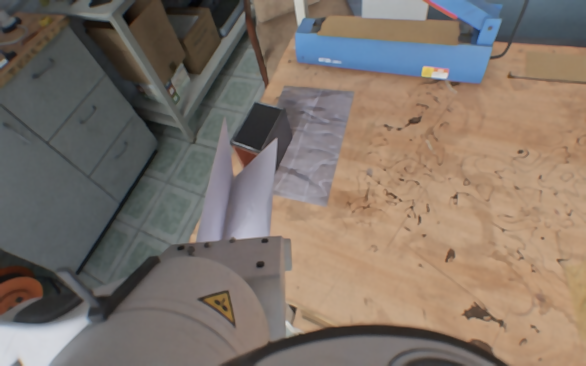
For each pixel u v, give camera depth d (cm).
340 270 44.3
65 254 145.0
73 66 132.3
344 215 48.5
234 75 216.6
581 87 50.7
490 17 48.7
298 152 57.1
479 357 6.7
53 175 133.2
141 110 191.4
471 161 48.4
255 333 12.3
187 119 180.5
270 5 149.2
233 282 13.5
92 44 174.8
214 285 12.3
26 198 125.1
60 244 141.9
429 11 78.6
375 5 83.4
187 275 12.3
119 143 160.8
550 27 70.1
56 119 130.1
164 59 164.8
